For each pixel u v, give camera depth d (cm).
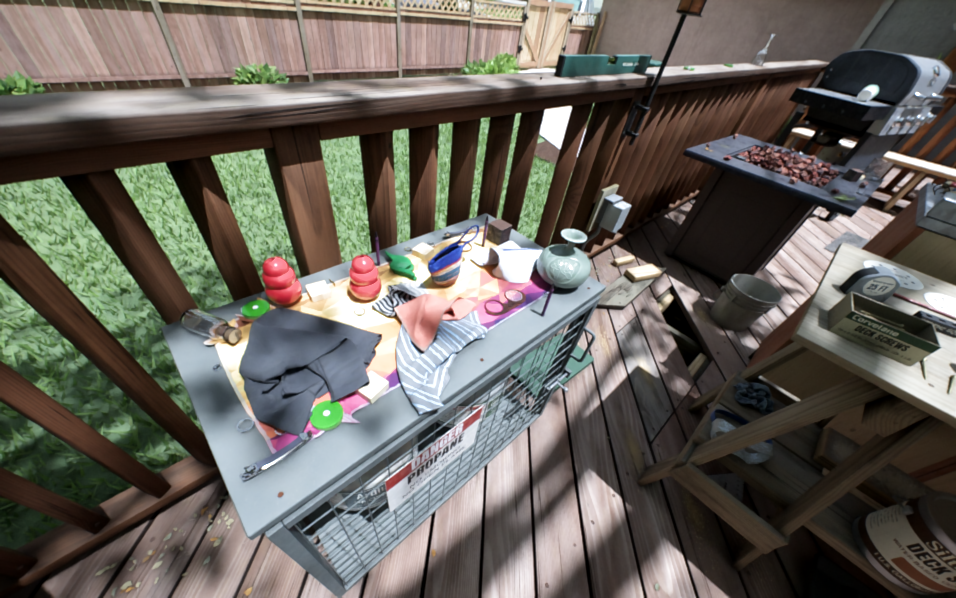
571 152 137.6
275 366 55.5
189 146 56.0
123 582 88.2
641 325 182.8
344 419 54.1
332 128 69.2
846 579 104.0
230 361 59.7
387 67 764.9
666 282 214.1
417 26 757.7
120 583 88.0
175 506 101.3
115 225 56.7
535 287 84.3
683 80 156.1
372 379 58.3
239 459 48.6
